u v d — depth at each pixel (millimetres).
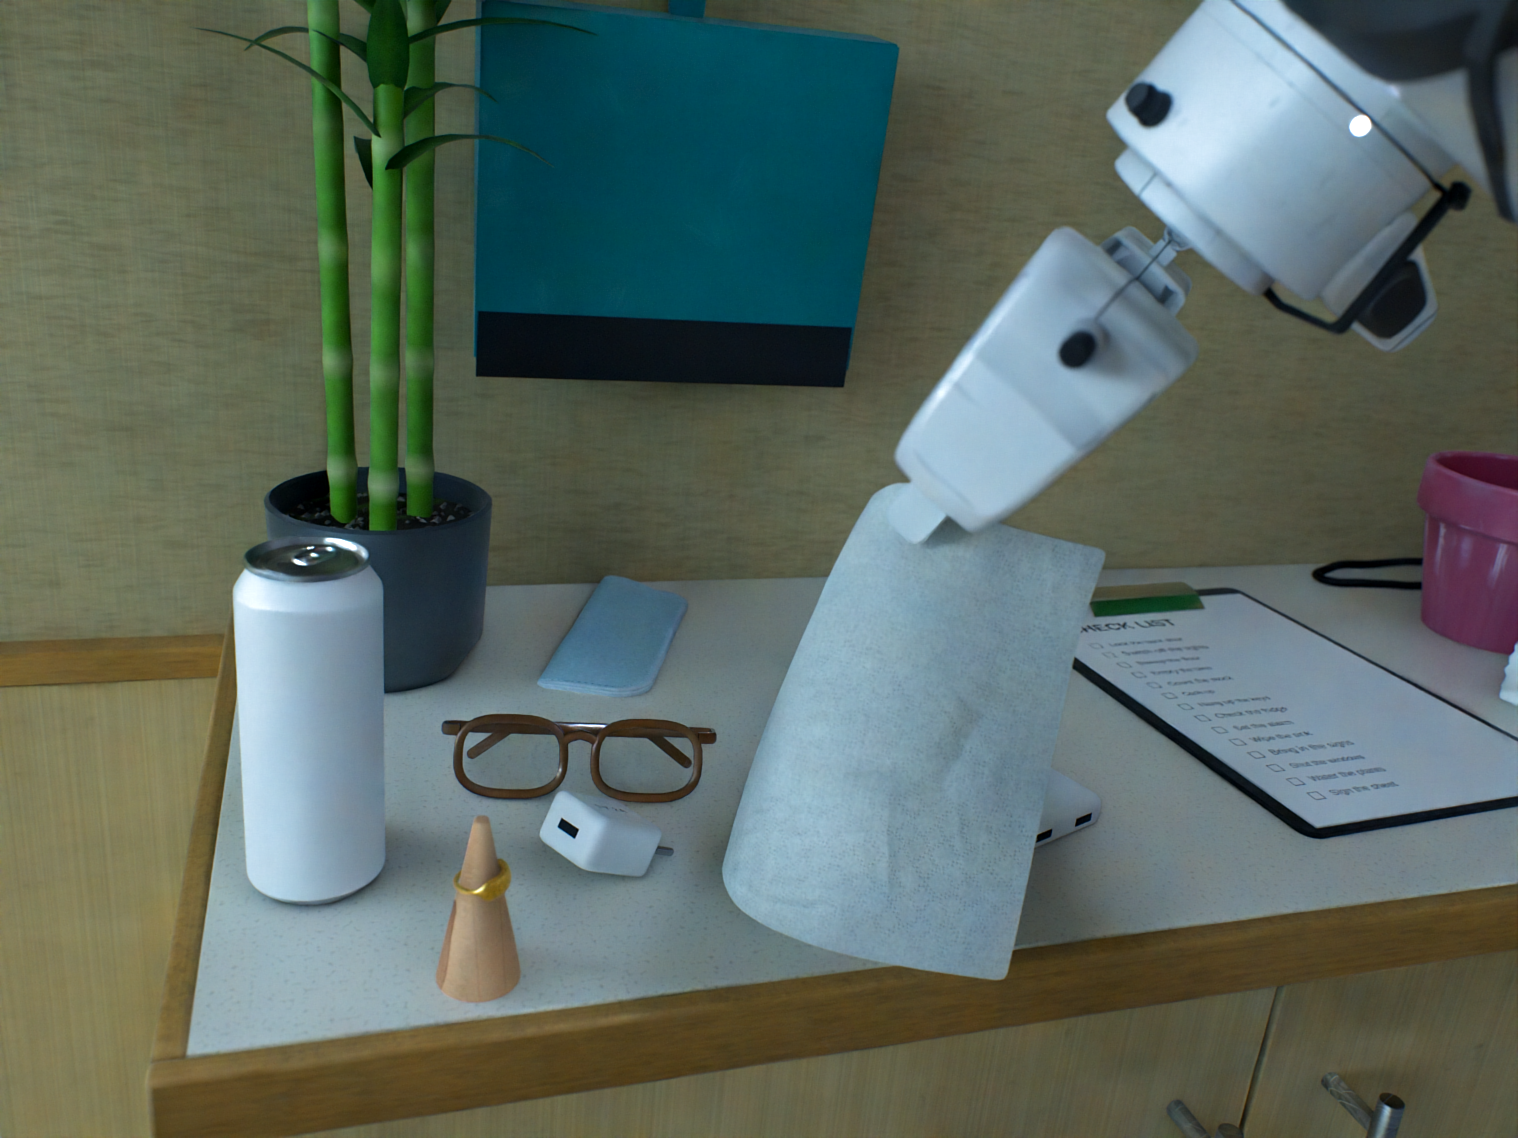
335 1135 488
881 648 482
